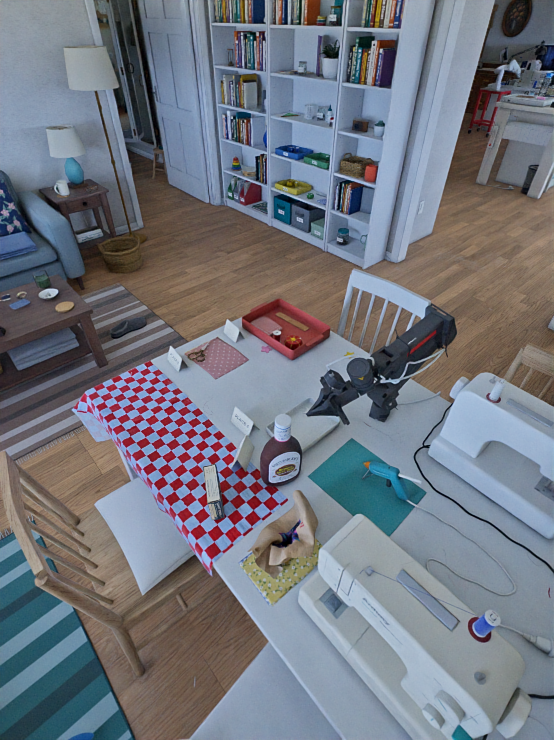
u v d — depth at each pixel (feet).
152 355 8.724
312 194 12.307
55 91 10.479
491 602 2.910
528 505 3.224
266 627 2.786
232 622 4.934
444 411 4.301
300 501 3.264
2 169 10.558
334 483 3.632
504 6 26.942
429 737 2.180
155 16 13.183
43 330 7.129
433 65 8.912
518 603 2.906
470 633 1.983
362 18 8.715
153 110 18.275
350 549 2.312
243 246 12.824
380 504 3.479
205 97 13.154
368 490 3.580
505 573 3.061
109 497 4.247
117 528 3.998
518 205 15.651
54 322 7.214
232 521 3.361
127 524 3.971
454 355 8.791
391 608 2.079
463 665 1.893
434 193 12.437
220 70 12.783
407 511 3.431
